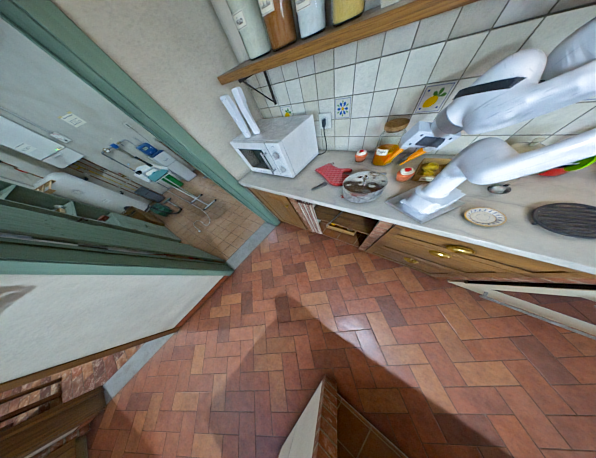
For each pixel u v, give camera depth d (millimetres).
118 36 457
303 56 438
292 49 435
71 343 819
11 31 1584
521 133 498
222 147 865
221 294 1552
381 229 750
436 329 963
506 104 206
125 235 1288
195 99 666
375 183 579
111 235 1111
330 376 984
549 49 351
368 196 589
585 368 740
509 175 281
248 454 900
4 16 395
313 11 394
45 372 788
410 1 292
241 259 1728
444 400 807
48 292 643
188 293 1310
